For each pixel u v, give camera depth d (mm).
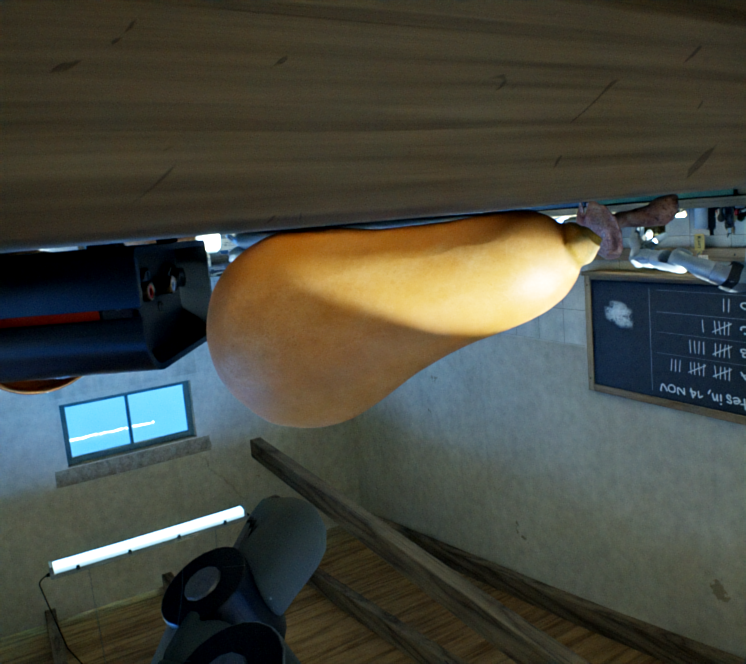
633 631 3581
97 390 5228
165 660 103
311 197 101
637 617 3675
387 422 5832
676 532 3376
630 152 135
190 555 5715
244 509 4542
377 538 3965
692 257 2179
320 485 4722
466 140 114
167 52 89
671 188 144
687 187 146
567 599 4013
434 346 190
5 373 254
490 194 118
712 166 149
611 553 3783
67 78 83
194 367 5595
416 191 110
